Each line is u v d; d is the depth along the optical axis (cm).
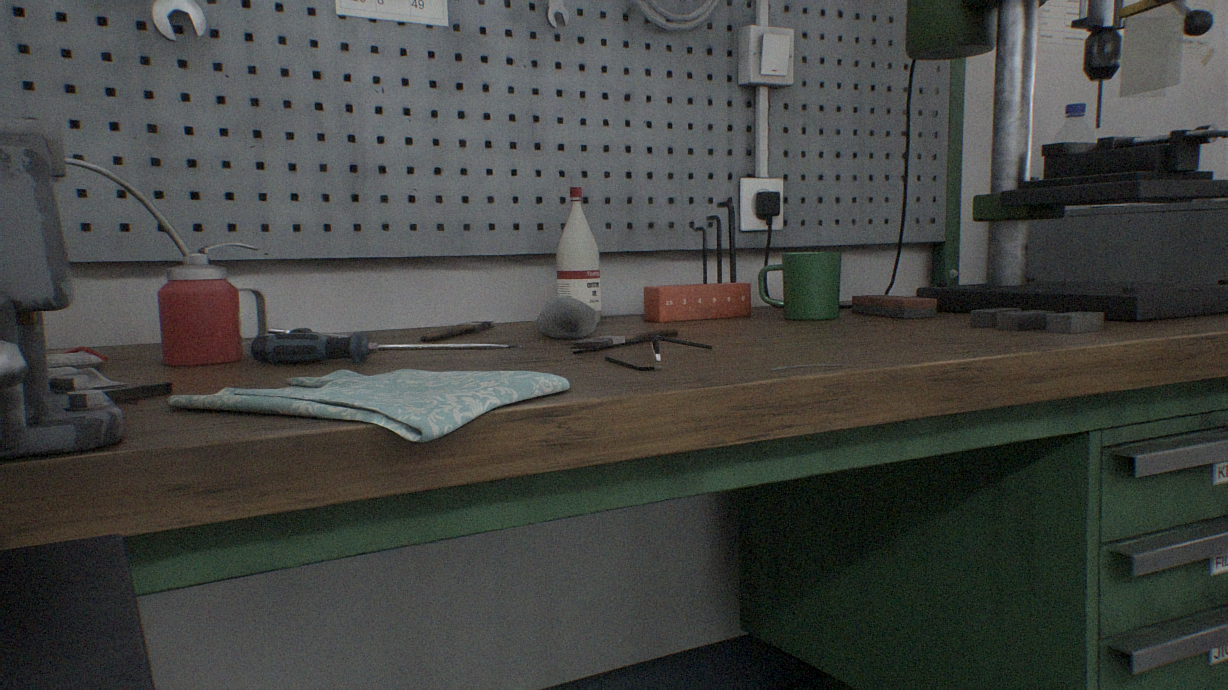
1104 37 141.0
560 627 164.9
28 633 39.9
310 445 65.7
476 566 156.4
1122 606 119.2
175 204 126.9
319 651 145.4
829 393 87.7
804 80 174.5
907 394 92.4
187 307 102.7
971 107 201.1
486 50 145.1
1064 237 192.3
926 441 100.6
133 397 80.8
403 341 125.5
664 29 159.5
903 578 138.8
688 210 164.8
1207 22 141.1
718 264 153.4
